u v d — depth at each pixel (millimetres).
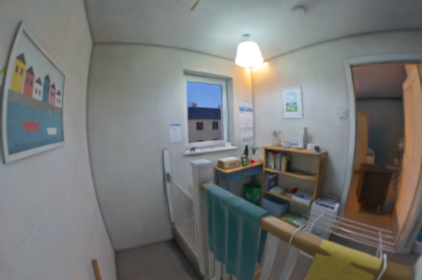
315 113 1538
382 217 1071
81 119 1091
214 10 1013
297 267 983
